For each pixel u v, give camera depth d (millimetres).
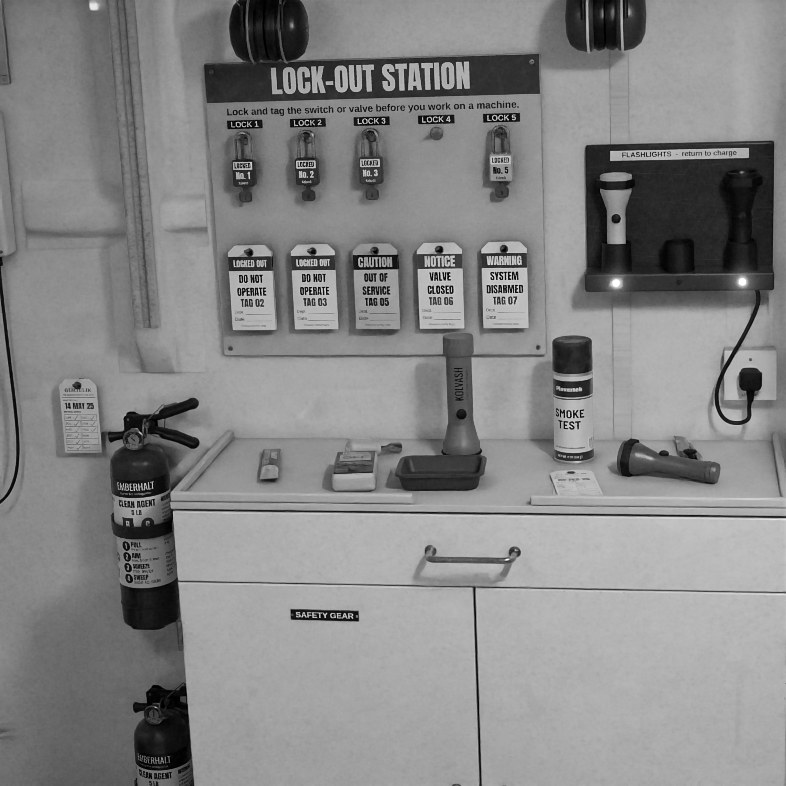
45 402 3138
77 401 3102
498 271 2910
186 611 2800
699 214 2851
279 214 2965
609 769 2752
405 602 2735
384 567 2725
